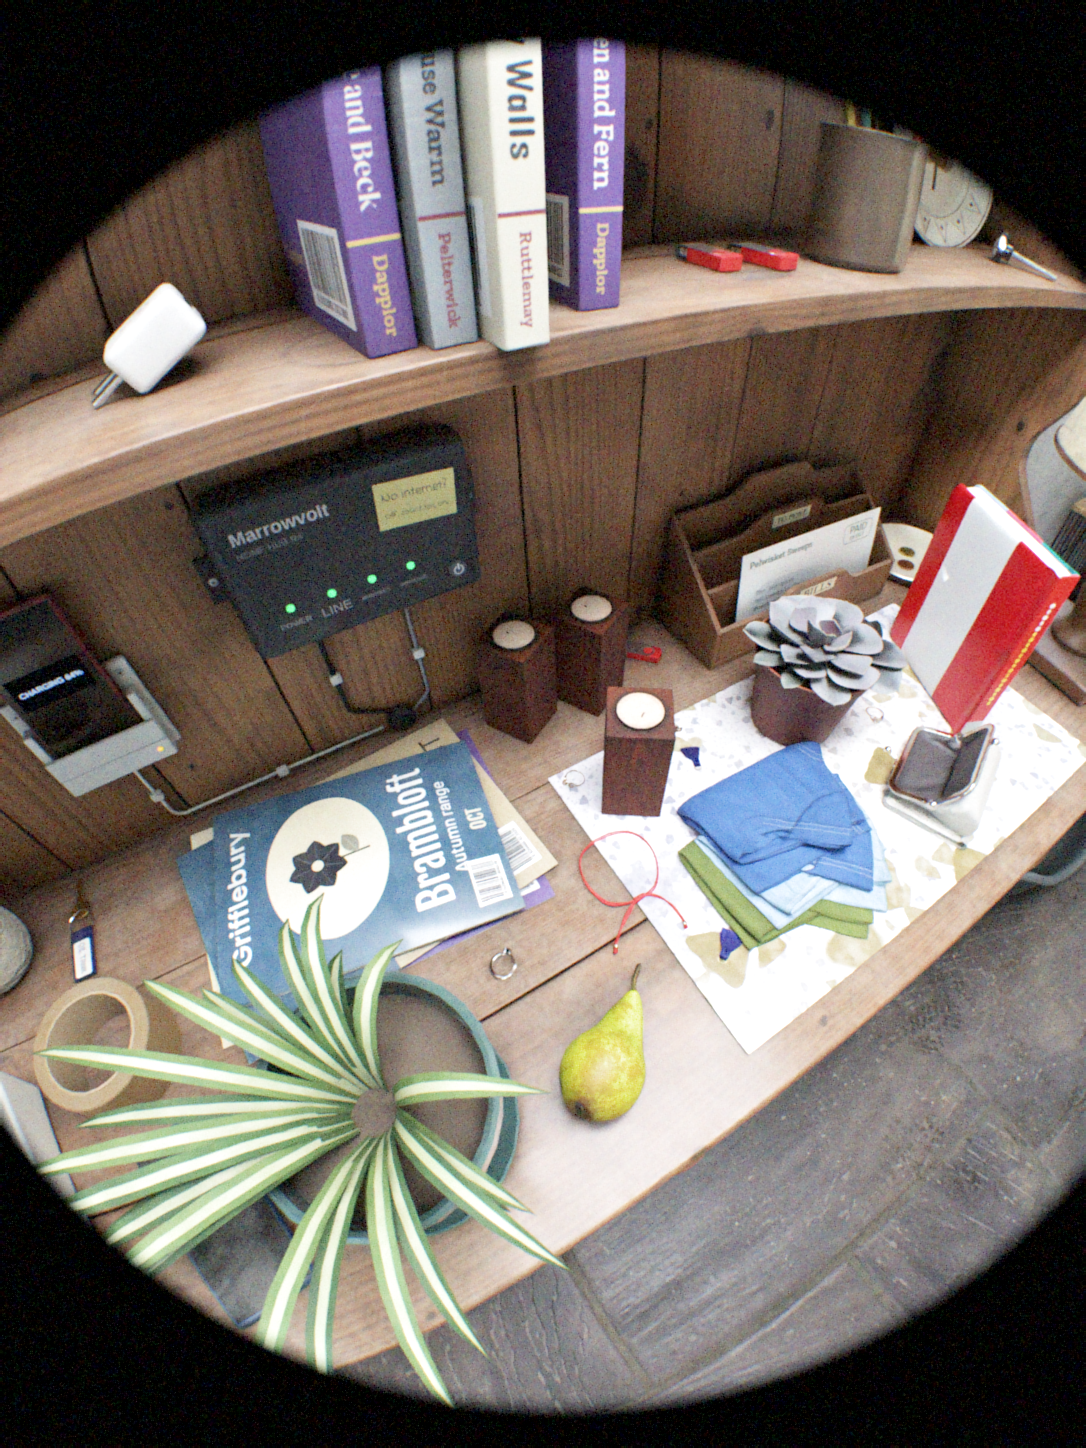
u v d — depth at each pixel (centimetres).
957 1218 95.1
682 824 54.5
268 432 22.9
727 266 35.0
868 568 71.1
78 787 44.5
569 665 60.2
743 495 64.9
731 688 65.5
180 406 22.7
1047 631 68.0
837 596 70.9
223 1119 25.7
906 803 54.3
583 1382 81.9
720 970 46.0
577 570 62.0
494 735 62.1
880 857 50.5
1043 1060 112.4
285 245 29.0
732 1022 43.4
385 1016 34.9
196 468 22.3
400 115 18.5
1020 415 66.3
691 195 41.1
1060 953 127.3
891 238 35.4
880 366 65.1
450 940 48.1
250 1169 25.0
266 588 41.7
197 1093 40.4
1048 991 121.9
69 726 41.5
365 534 43.1
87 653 39.0
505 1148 37.5
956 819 50.7
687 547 62.8
